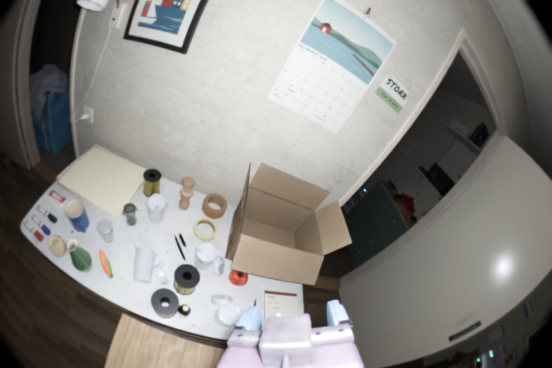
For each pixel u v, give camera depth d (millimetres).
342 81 568
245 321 144
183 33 469
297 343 81
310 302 1442
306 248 801
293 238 936
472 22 276
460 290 621
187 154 778
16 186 620
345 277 1713
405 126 639
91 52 455
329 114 646
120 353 250
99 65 502
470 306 494
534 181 297
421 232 1140
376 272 1345
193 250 655
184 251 633
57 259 320
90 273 379
